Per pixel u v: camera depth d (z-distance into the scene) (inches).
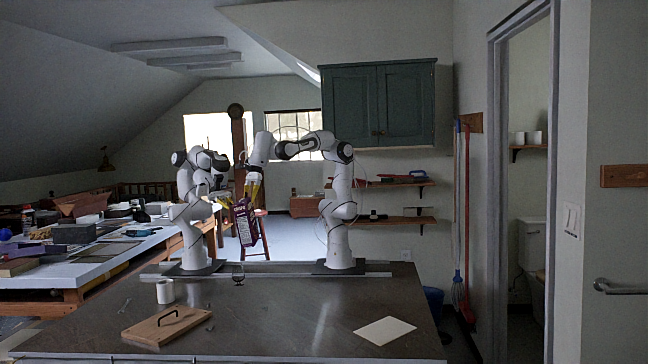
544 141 126.73
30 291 97.93
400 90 116.97
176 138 314.08
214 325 70.59
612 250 52.69
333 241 93.18
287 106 302.66
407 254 134.85
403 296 79.11
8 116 185.45
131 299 83.43
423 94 116.42
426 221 124.78
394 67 116.35
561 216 58.82
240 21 131.69
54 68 176.14
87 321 74.40
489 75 90.43
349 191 92.94
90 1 121.44
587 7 50.29
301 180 308.19
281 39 131.06
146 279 95.15
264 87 302.70
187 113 310.89
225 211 317.08
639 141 50.83
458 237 114.79
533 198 129.08
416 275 89.93
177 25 151.83
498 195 92.83
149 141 316.54
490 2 88.01
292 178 308.70
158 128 314.58
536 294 122.16
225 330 68.60
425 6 125.55
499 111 90.66
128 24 147.58
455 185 119.03
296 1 129.20
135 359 62.88
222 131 310.58
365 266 97.30
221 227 225.25
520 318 130.13
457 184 113.17
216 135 311.42
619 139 51.03
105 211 152.04
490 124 91.63
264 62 239.78
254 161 80.20
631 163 51.22
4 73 158.73
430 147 118.05
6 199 241.63
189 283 91.30
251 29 131.64
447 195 131.65
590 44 50.08
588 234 52.76
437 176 131.25
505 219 93.77
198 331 68.68
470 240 112.05
